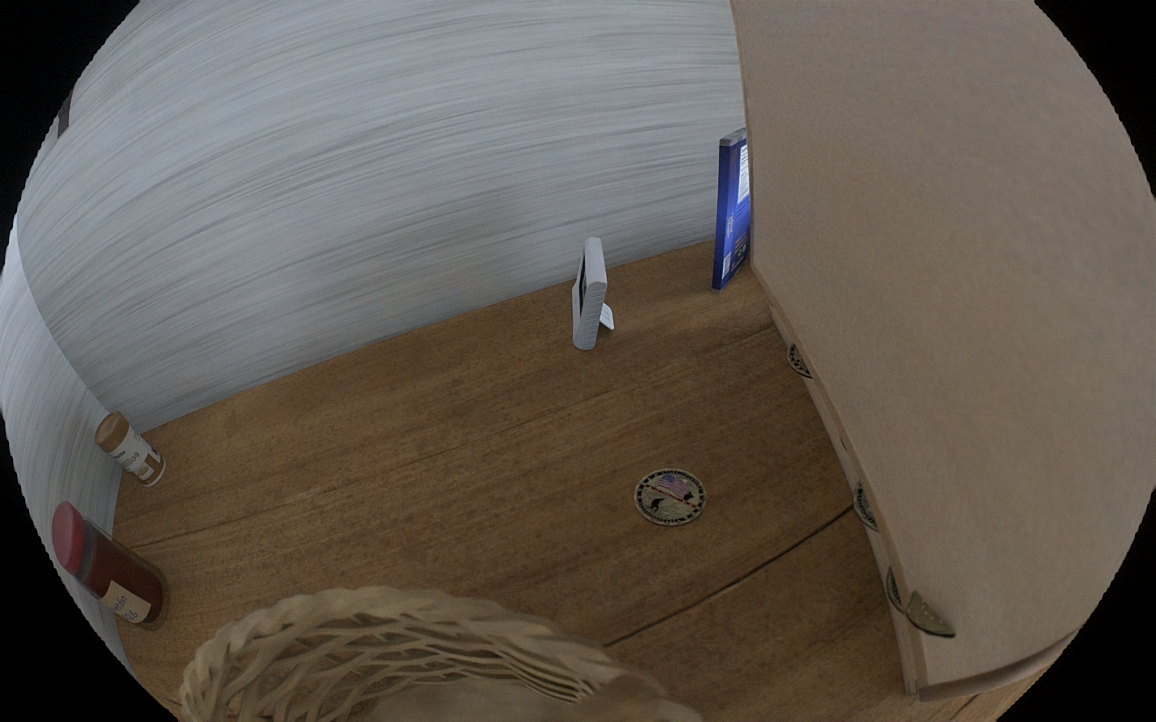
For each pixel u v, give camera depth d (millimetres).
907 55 91
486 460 299
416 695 163
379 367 392
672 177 472
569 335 402
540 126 376
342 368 396
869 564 204
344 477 293
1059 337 65
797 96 182
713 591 212
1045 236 64
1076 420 59
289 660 120
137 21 116
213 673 91
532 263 470
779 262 285
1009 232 78
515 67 330
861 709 133
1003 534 83
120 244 249
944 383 120
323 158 311
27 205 128
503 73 330
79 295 240
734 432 298
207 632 177
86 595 126
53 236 187
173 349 334
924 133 101
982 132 75
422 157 350
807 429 291
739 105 441
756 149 272
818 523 233
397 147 335
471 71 318
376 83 291
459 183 381
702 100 421
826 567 209
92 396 292
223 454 313
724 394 327
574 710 59
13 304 141
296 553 240
